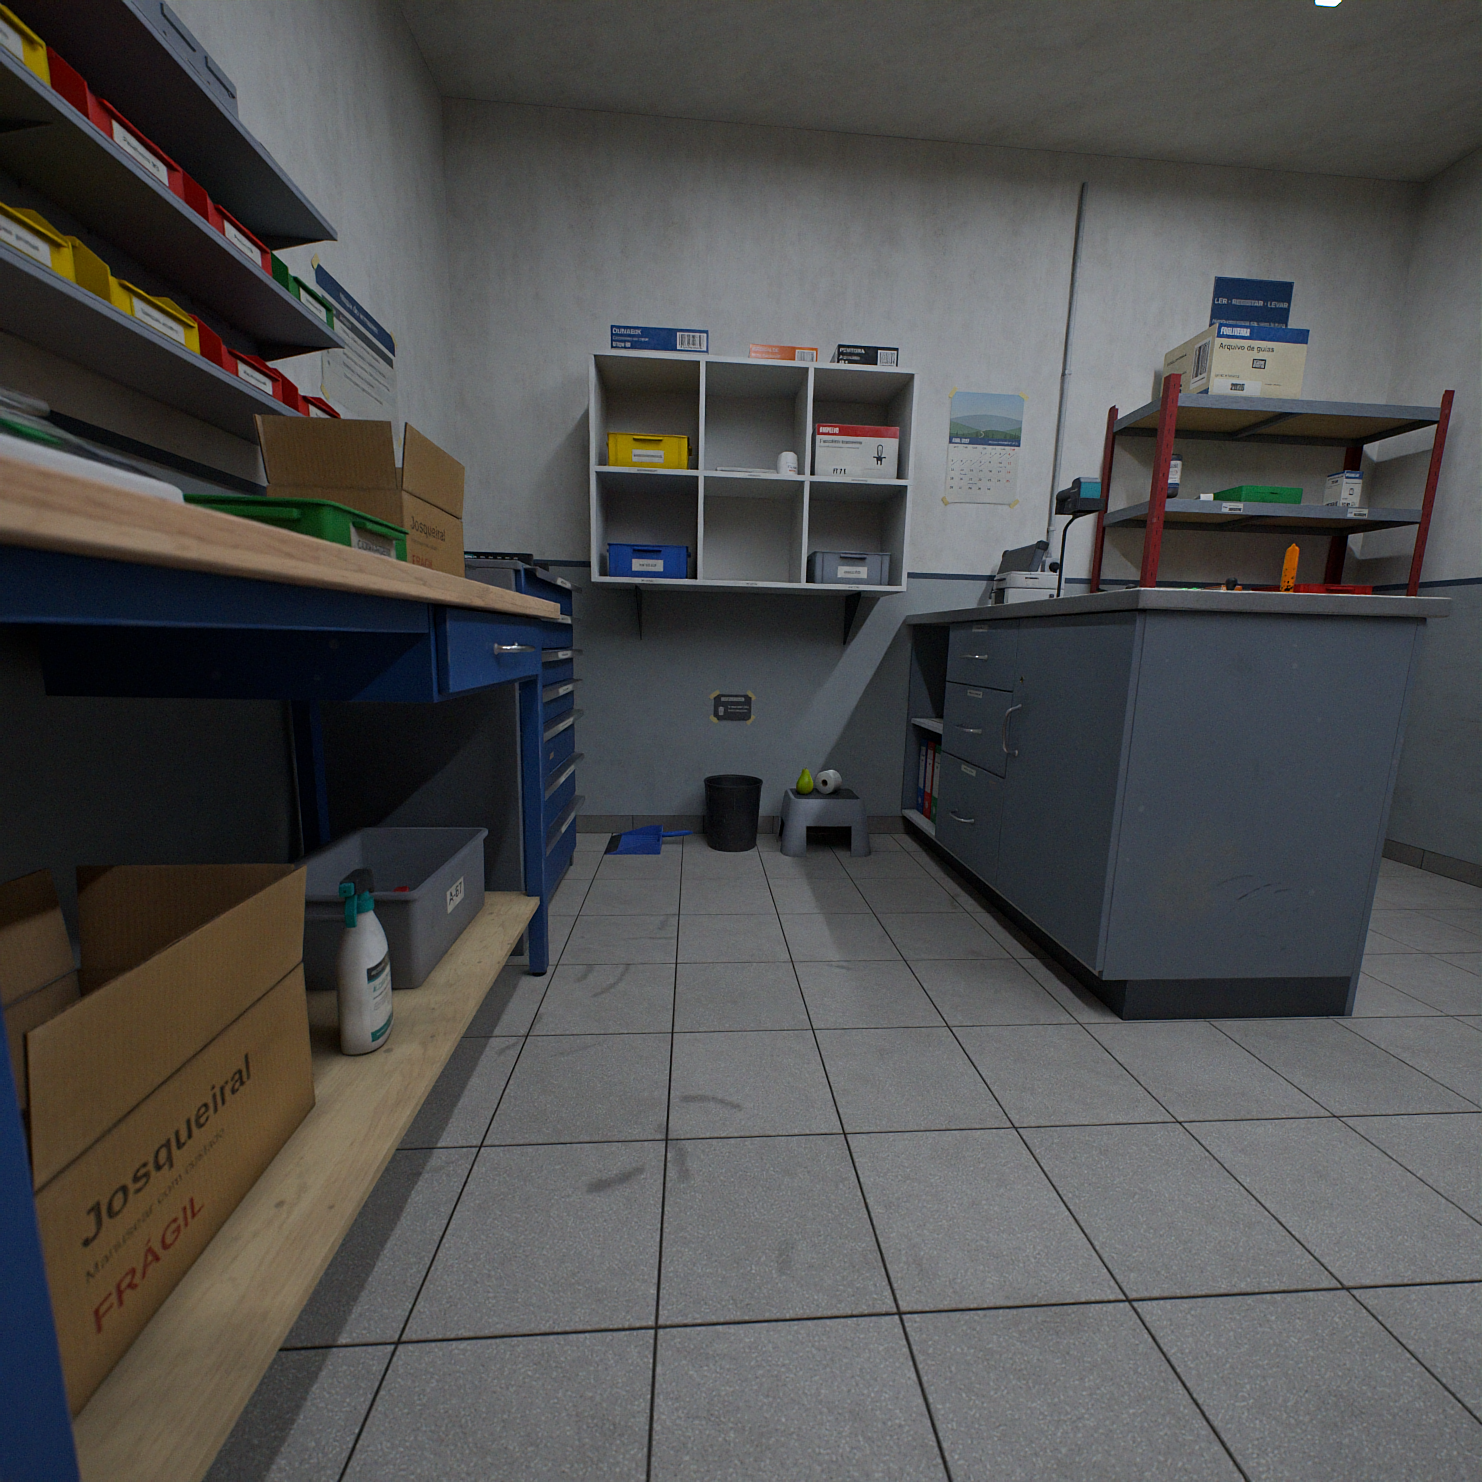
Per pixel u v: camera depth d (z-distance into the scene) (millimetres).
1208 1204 990
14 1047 721
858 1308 822
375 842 1471
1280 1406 727
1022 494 2693
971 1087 1238
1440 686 2532
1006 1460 672
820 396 2512
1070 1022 1463
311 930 1112
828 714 2780
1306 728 1392
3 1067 337
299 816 1529
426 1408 704
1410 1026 1483
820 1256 890
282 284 1168
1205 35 2014
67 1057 494
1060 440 2645
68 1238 506
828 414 2573
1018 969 1698
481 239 2395
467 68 2197
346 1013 946
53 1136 489
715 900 2097
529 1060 1284
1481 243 2420
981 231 2520
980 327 2576
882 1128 1128
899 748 2828
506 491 2540
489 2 1967
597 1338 779
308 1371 737
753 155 2419
